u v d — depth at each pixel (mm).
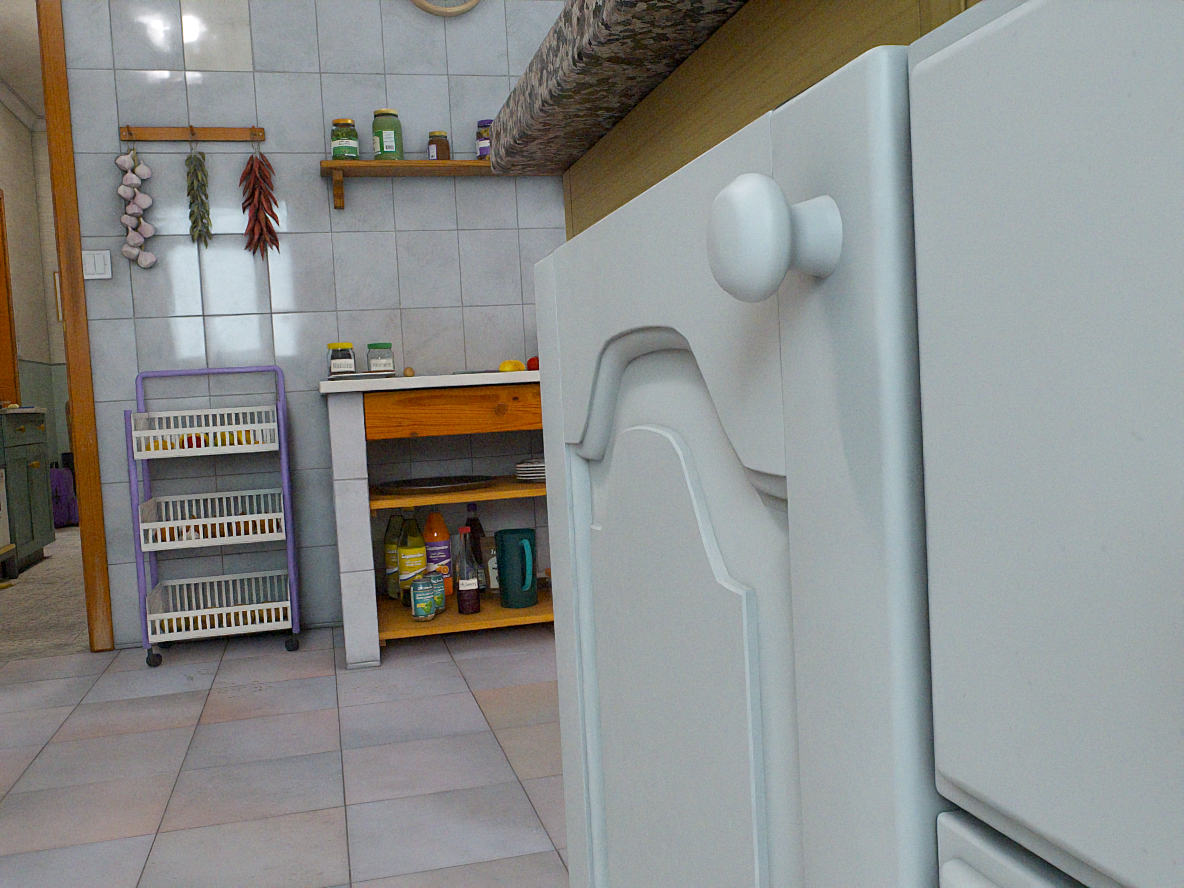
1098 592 183
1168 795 171
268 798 1964
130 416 2985
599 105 484
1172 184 162
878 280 248
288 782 2042
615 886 538
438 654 2991
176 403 3294
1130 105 169
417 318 3463
